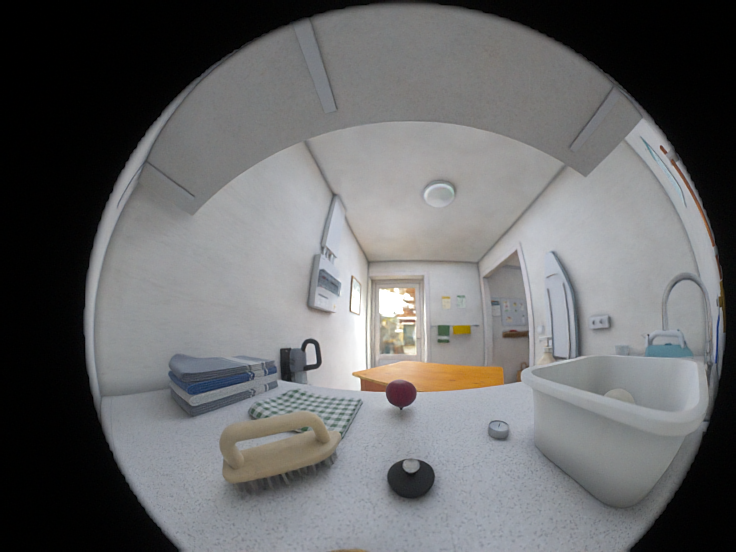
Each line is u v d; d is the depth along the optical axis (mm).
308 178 720
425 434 230
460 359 2456
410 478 121
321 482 111
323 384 1118
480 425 238
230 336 390
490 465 136
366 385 1073
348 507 85
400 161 836
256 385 304
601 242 477
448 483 120
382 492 111
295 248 775
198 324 253
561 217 760
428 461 163
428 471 132
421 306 2742
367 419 281
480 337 2481
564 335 863
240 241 393
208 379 172
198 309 252
